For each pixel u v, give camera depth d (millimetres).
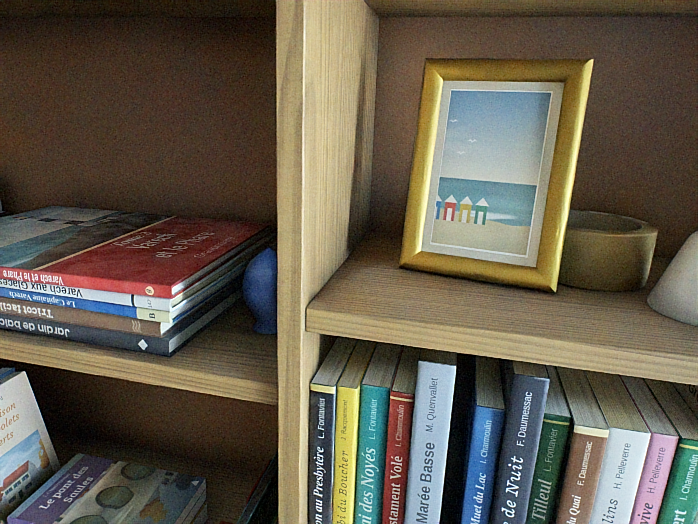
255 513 490
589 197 513
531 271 399
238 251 507
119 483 597
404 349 443
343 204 439
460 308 363
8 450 583
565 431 356
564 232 390
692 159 483
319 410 388
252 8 491
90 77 604
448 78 418
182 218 600
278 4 296
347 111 419
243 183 596
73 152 638
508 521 377
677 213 498
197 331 453
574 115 380
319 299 370
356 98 447
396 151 545
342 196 432
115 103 606
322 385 382
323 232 383
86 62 600
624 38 468
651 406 370
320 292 383
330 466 401
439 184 427
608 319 353
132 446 755
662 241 509
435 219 430
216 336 450
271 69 552
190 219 597
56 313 423
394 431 386
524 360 327
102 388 737
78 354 414
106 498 574
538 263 398
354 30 415
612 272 402
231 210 610
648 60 469
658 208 501
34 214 593
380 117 539
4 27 612
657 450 341
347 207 455
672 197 495
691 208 494
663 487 348
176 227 557
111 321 411
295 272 341
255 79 559
